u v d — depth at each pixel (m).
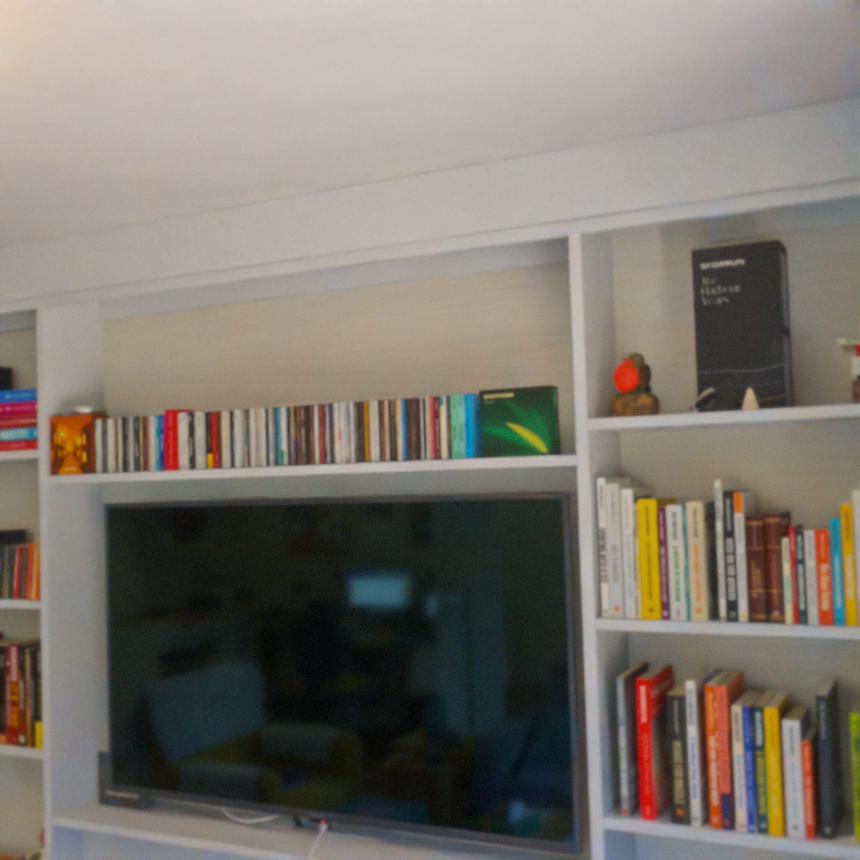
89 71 1.475
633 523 1.856
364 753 2.158
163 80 1.516
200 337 2.516
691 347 1.993
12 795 2.754
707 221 1.985
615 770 1.926
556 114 1.713
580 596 2.078
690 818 1.795
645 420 1.834
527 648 2.006
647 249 2.035
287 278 2.387
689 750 1.797
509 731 2.018
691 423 1.798
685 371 1.997
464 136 1.809
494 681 2.034
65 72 1.476
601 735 1.865
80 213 2.234
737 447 1.950
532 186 1.915
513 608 2.021
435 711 2.089
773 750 1.734
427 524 2.107
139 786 2.421
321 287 2.346
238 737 2.300
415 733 2.107
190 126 1.714
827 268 1.888
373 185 2.065
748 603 1.777
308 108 1.649
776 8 1.343
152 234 2.313
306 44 1.407
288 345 2.402
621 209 1.840
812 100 1.686
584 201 1.870
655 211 1.833
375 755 2.147
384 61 1.473
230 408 2.471
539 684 1.993
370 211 2.066
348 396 2.328
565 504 1.978
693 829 1.779
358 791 2.162
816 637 1.880
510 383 2.156
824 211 1.876
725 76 1.570
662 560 1.825
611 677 1.931
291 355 2.398
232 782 2.304
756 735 1.751
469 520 2.067
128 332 2.617
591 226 1.884
